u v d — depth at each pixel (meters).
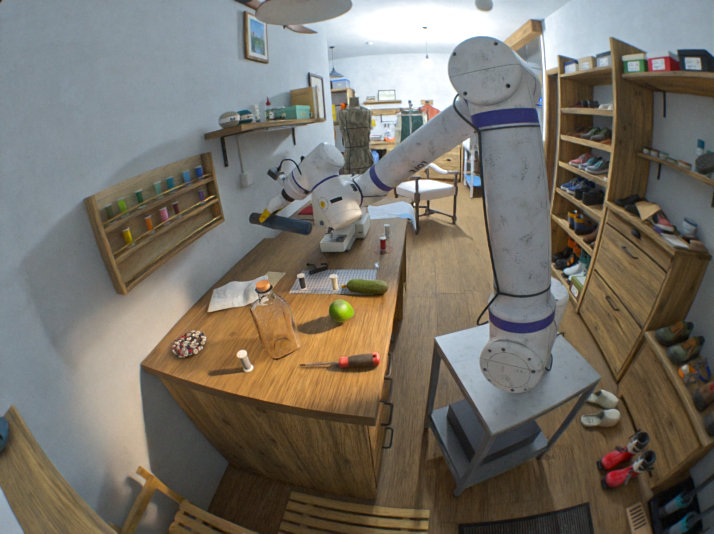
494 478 0.996
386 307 0.929
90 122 0.445
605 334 1.459
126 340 0.662
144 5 0.424
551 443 0.935
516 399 0.724
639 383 1.015
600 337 1.516
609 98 1.507
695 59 0.363
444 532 0.812
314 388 0.658
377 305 0.941
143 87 0.593
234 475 1.051
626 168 1.300
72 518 0.107
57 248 0.419
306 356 0.755
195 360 0.735
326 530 0.850
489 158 0.465
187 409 0.827
